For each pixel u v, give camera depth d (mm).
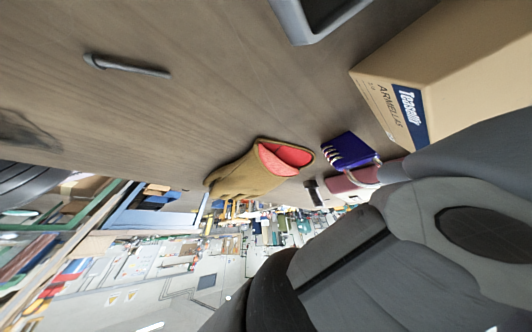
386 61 67
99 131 119
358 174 212
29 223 2871
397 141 136
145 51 72
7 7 57
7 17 59
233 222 2126
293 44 68
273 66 82
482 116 62
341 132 140
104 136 125
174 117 111
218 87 91
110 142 133
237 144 147
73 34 65
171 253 4082
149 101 97
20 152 138
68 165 164
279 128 129
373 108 107
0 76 78
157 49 72
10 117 102
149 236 1143
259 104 105
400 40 67
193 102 100
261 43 72
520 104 57
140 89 89
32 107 96
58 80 82
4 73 77
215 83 89
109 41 68
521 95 53
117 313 2901
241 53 75
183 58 76
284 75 87
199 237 4407
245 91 95
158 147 144
